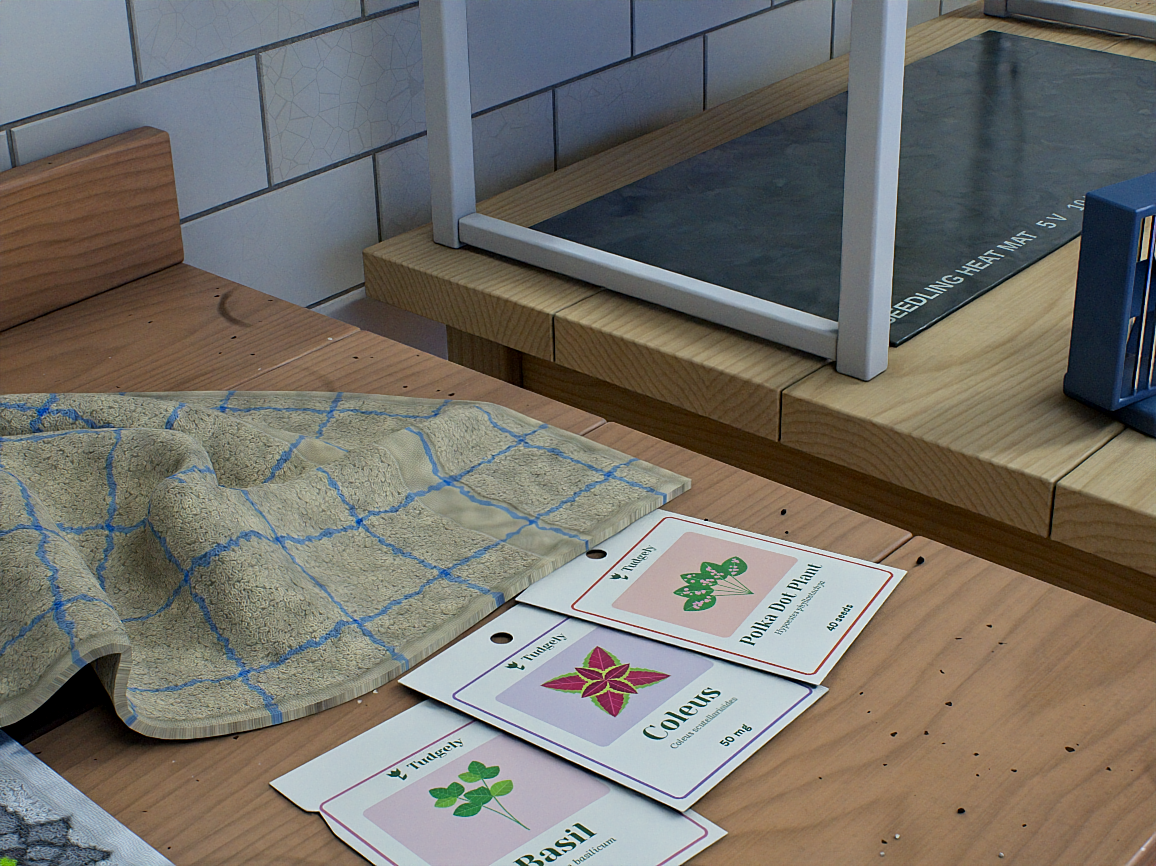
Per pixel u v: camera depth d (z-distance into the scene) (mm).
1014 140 1158
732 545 704
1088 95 1234
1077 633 651
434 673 632
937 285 962
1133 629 652
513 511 726
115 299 926
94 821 566
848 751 595
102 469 707
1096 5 1373
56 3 888
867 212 836
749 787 580
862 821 565
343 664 635
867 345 864
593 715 608
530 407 812
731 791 579
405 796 577
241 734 610
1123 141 1152
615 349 929
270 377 844
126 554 687
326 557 688
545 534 708
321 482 712
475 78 1120
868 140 822
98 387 839
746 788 580
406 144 1093
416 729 608
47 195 890
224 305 917
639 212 1062
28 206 884
